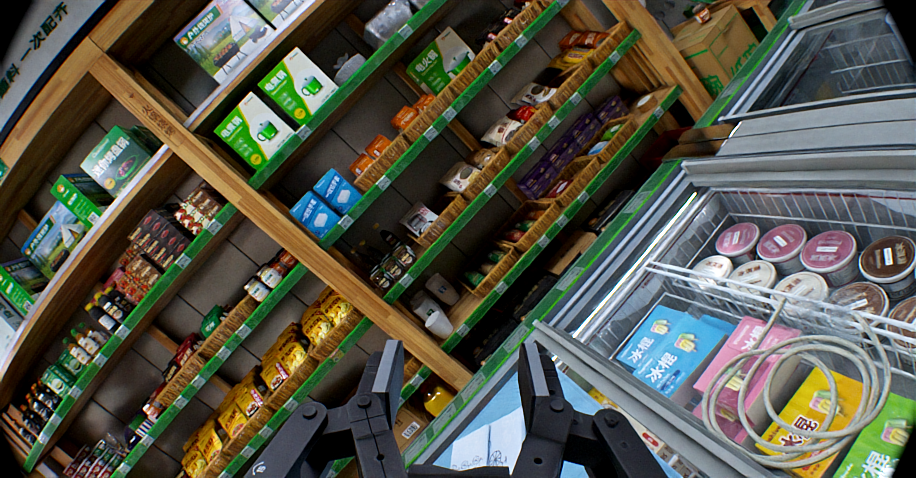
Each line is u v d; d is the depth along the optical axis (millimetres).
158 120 1658
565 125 2608
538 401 159
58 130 1773
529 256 2159
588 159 2271
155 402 1853
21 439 1825
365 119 2325
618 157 2211
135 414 2107
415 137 1970
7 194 1709
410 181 2425
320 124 1913
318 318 2109
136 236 1735
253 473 121
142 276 1758
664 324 960
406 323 2017
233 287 2267
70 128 1849
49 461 1986
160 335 2165
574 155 2448
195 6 1993
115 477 1798
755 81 1105
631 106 2555
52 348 2058
